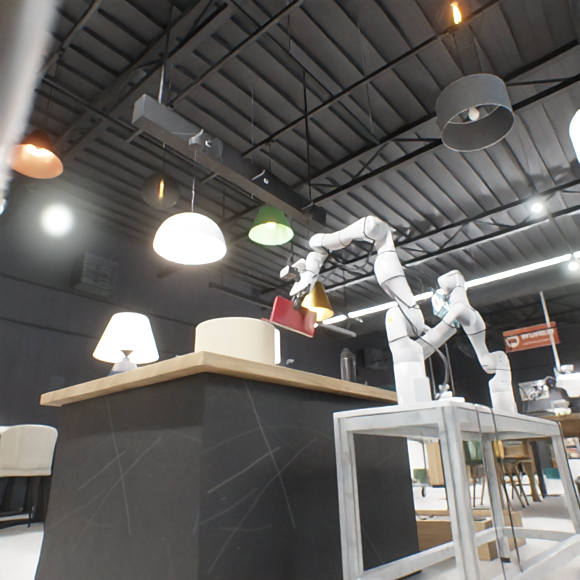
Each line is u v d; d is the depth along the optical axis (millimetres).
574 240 9484
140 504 1301
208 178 4307
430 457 9224
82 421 1647
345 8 4542
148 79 4562
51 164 2732
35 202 7477
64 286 7621
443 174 7107
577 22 2929
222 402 1291
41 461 3775
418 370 1386
